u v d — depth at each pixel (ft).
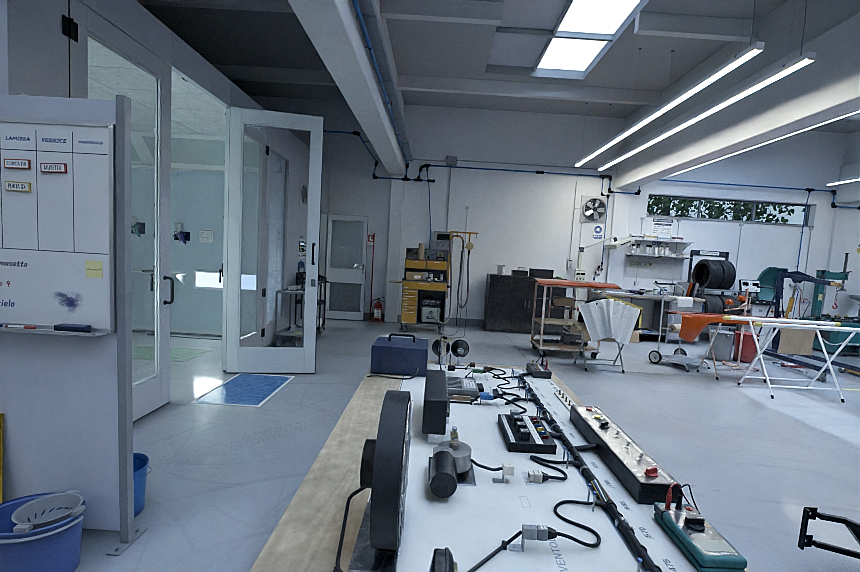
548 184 27.136
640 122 17.441
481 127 26.822
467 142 26.907
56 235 5.733
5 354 5.922
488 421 4.645
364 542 2.572
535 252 27.530
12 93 6.870
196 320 20.603
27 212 5.706
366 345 20.303
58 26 7.610
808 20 13.359
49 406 5.989
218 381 13.717
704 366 20.078
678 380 17.255
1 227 5.724
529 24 17.575
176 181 20.007
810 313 27.862
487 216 27.327
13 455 6.057
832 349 25.234
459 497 3.139
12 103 5.610
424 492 3.178
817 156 26.940
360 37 11.087
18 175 5.661
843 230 27.169
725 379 17.852
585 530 2.832
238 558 6.033
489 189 27.171
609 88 22.333
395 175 26.780
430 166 27.047
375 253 27.554
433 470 3.117
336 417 11.370
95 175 5.660
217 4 15.502
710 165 27.007
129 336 5.946
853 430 12.616
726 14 15.266
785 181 27.088
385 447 2.238
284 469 8.546
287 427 10.548
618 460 3.548
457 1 15.442
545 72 21.480
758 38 15.525
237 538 6.445
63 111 5.619
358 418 4.514
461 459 3.381
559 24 17.093
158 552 6.043
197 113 15.455
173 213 20.131
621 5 15.871
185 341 18.880
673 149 20.422
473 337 23.975
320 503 2.962
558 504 3.089
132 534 6.227
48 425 6.015
